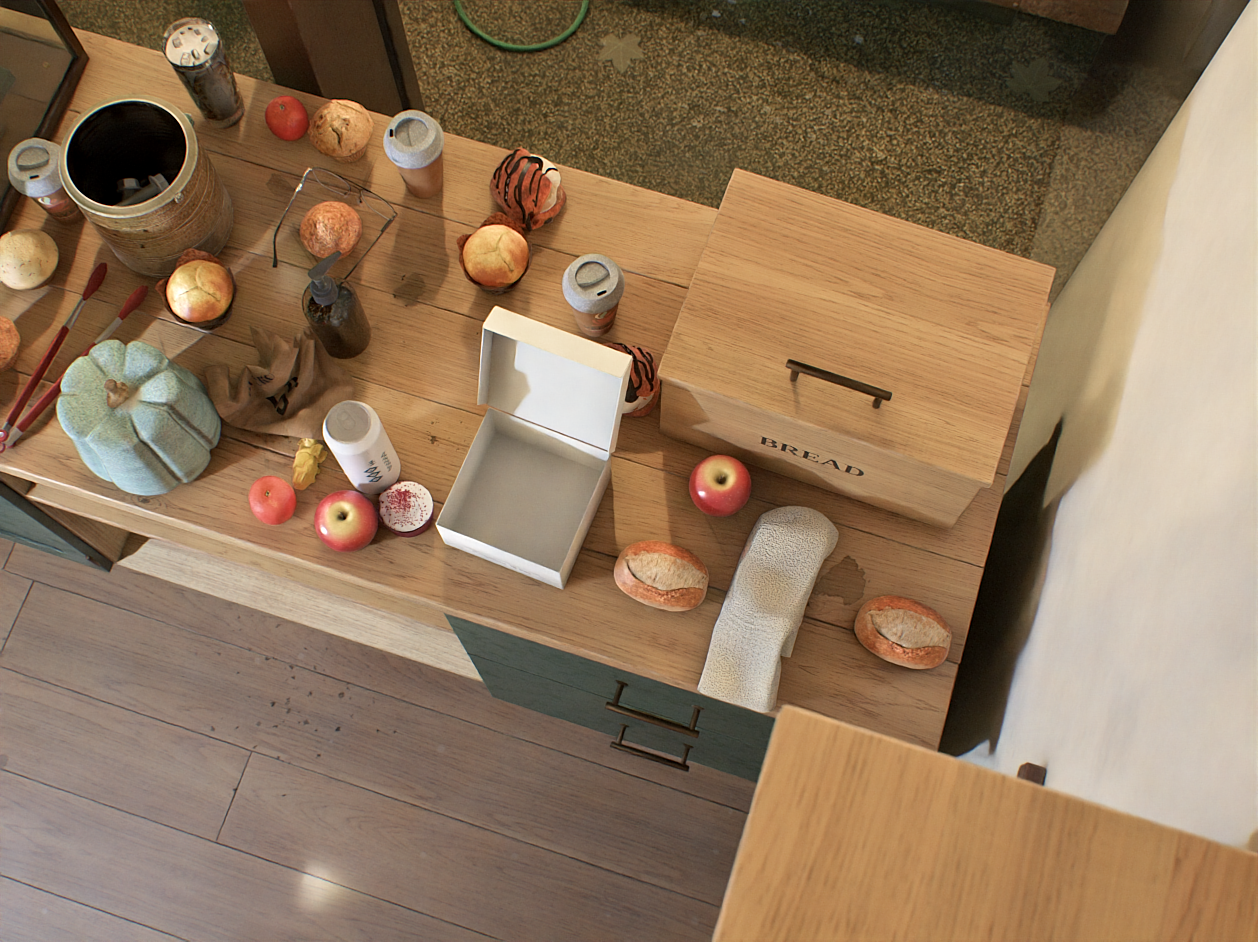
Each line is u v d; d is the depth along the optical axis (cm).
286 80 198.5
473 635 195.3
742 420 162.5
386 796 255.2
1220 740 95.9
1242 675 95.4
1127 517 138.5
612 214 186.2
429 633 251.6
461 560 172.6
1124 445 148.8
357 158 188.5
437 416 178.1
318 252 180.5
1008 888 75.5
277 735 258.6
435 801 254.8
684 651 168.9
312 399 178.1
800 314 158.8
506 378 165.1
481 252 175.4
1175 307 144.9
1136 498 137.3
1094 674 133.1
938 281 159.8
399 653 250.6
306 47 188.7
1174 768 103.3
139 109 174.0
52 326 182.4
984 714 180.1
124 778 256.7
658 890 249.8
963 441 154.1
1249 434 109.2
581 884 250.3
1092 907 75.1
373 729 258.7
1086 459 165.4
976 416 154.9
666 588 166.6
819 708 166.8
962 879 75.6
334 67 199.8
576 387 161.8
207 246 180.9
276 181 188.3
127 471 167.3
